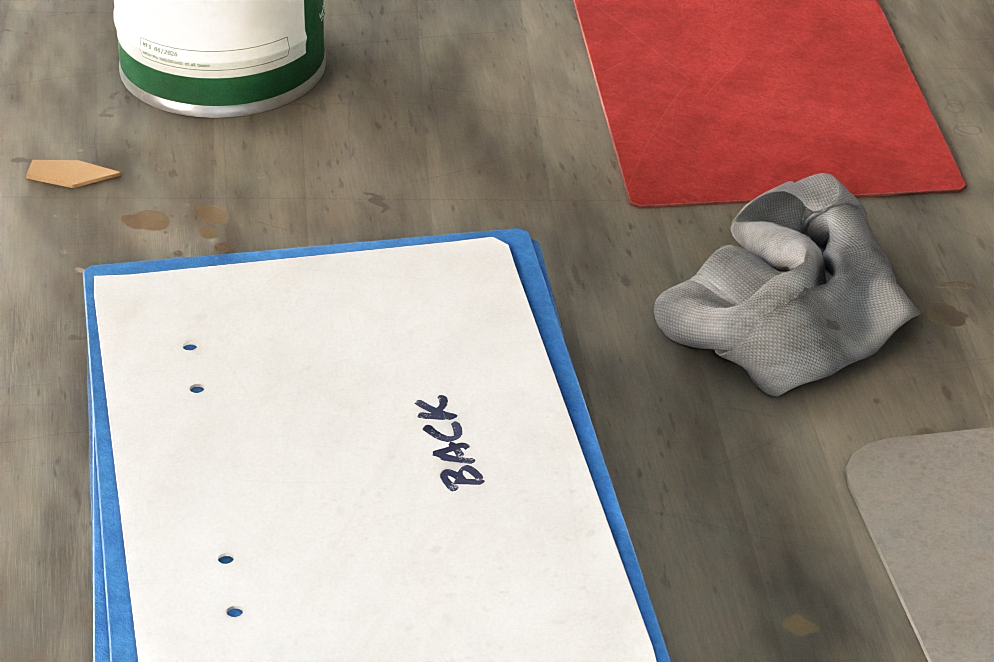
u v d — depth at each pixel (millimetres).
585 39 1371
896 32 1385
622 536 966
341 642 915
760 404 1112
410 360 1054
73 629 989
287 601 932
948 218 1234
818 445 1089
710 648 985
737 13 1397
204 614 926
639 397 1115
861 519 1049
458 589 939
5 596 1005
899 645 987
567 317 1164
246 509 975
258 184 1253
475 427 1018
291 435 1013
